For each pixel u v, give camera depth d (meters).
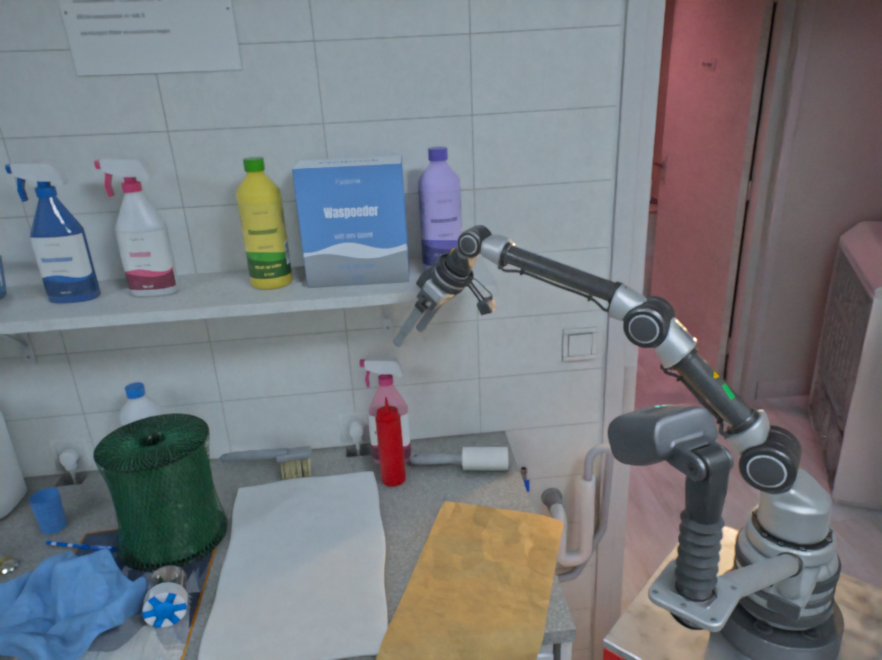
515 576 1.256
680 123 3.889
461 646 1.126
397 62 1.364
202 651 1.132
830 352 3.091
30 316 1.283
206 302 1.312
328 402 1.635
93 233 1.431
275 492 1.517
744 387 3.587
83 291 1.334
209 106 1.361
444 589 1.234
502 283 1.565
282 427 1.648
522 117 1.429
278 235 1.332
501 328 1.608
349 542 1.355
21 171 1.259
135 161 1.270
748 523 1.046
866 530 2.666
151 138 1.373
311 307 1.306
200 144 1.386
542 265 1.071
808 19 2.899
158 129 1.368
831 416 2.974
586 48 1.391
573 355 1.643
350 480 1.543
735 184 3.351
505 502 1.454
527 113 1.427
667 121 4.056
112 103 1.342
